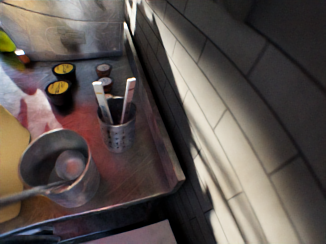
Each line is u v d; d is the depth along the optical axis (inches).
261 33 6.58
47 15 19.43
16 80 20.11
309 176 5.96
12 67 21.19
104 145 18.54
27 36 20.35
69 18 20.32
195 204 17.11
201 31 10.64
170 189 18.28
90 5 20.01
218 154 11.96
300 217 6.49
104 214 35.22
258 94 7.77
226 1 5.93
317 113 5.27
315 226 5.86
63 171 15.29
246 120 8.92
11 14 18.56
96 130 19.59
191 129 15.01
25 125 16.98
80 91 22.20
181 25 12.88
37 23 19.65
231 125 10.14
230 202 11.53
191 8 10.97
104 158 18.02
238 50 8.18
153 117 19.44
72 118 19.46
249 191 9.60
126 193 16.71
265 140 7.96
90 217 33.83
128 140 17.79
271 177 7.93
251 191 9.44
